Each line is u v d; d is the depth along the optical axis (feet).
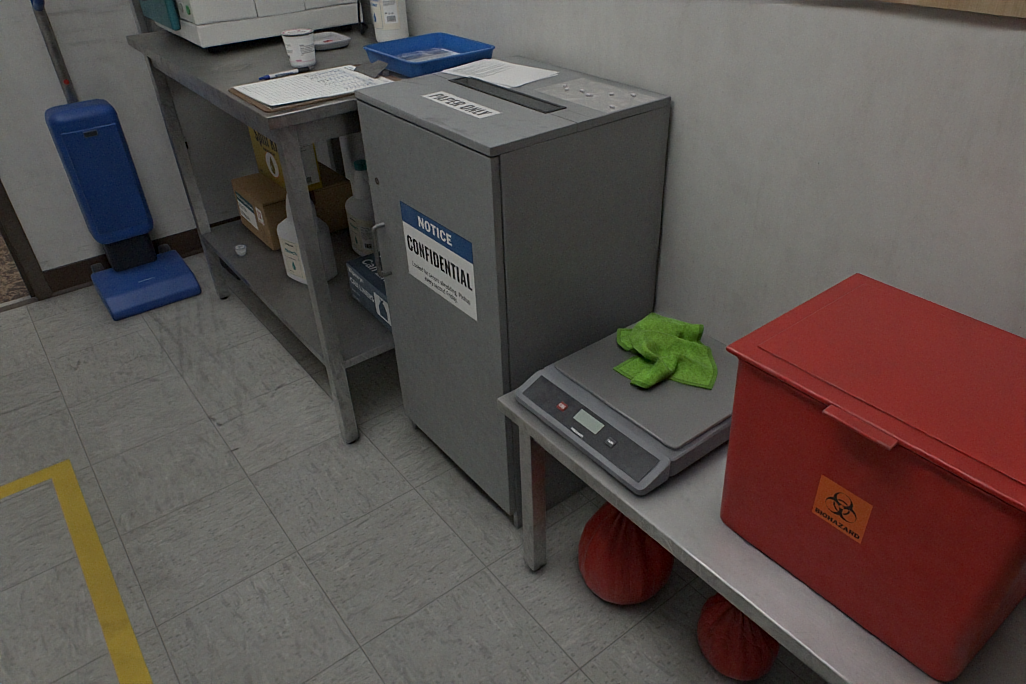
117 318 8.107
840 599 3.040
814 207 3.994
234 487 5.912
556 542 5.341
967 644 2.639
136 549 5.405
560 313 4.687
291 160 4.867
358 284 6.460
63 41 7.678
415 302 5.273
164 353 7.568
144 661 4.639
